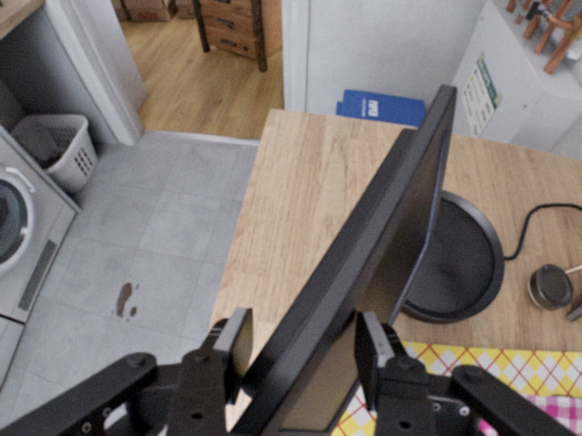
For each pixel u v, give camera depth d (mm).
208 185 1567
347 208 420
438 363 314
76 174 1486
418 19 900
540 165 456
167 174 1611
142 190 1562
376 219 114
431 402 61
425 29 923
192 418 57
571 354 303
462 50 951
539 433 51
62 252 1388
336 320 99
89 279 1318
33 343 1161
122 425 79
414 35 950
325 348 100
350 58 1078
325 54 1083
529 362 304
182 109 1869
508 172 448
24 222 1131
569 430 51
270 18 1841
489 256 362
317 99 1269
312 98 1270
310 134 491
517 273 364
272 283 370
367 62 1079
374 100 1137
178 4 2359
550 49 567
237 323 113
